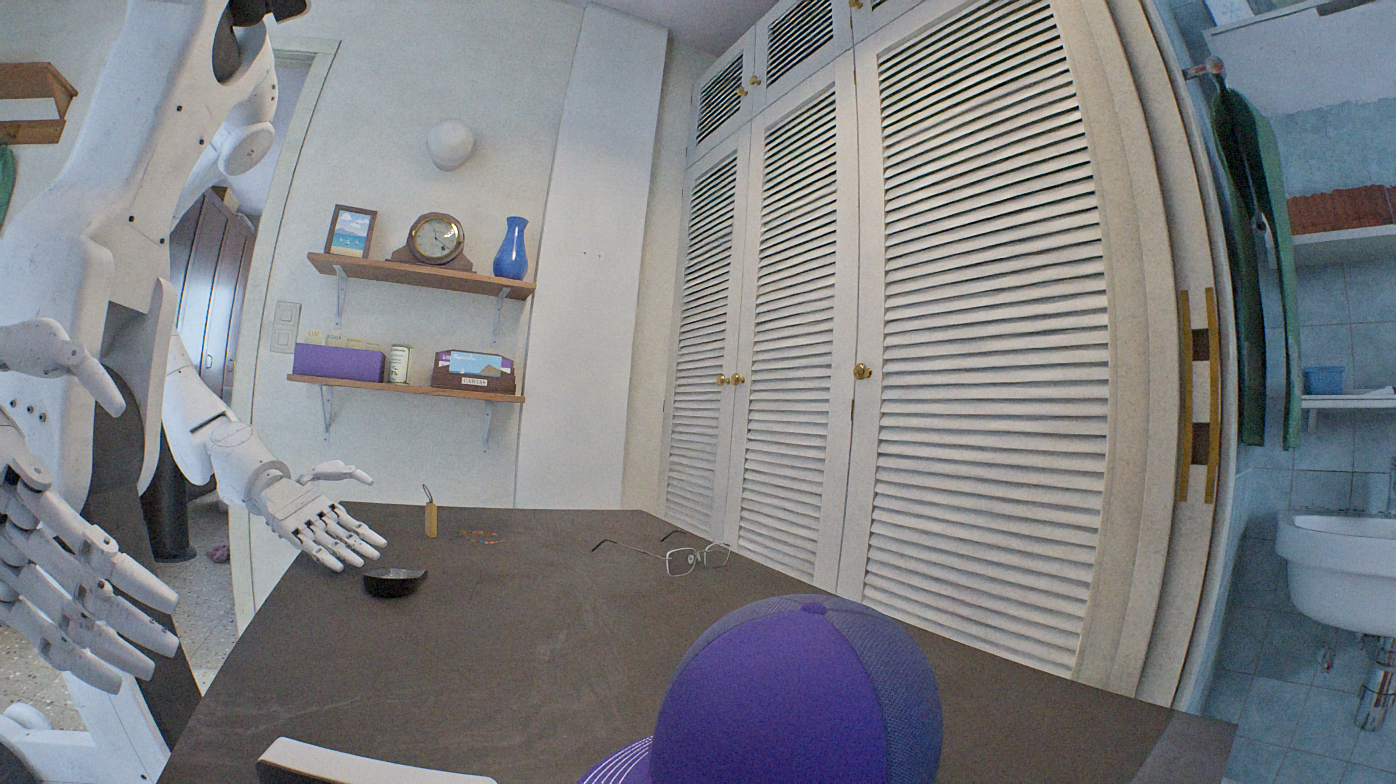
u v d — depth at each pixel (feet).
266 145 1.704
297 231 4.082
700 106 5.922
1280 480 2.061
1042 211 2.233
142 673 0.379
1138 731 0.779
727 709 0.692
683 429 5.497
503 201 5.092
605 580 1.993
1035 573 2.139
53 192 0.619
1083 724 0.873
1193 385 1.043
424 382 4.735
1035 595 2.105
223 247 9.197
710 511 4.860
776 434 4.120
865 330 3.318
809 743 0.626
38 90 2.020
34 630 0.274
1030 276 2.300
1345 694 1.220
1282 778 1.390
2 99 1.804
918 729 0.681
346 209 4.076
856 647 0.755
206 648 3.751
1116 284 1.268
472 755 0.784
